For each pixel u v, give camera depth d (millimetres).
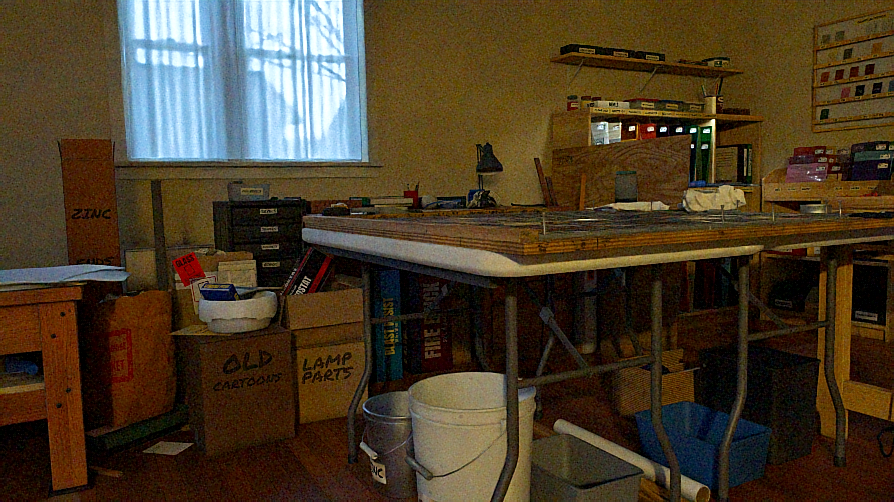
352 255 1822
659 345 1531
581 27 4186
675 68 4409
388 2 3554
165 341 2302
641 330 3396
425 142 3714
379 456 1824
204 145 3201
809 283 4236
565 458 1916
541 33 4043
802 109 4284
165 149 3115
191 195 3141
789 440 1990
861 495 1775
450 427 1437
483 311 3156
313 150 3447
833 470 1935
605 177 3667
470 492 1455
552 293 2423
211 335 2203
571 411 2505
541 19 4036
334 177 3460
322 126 3463
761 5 4496
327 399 2470
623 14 4344
